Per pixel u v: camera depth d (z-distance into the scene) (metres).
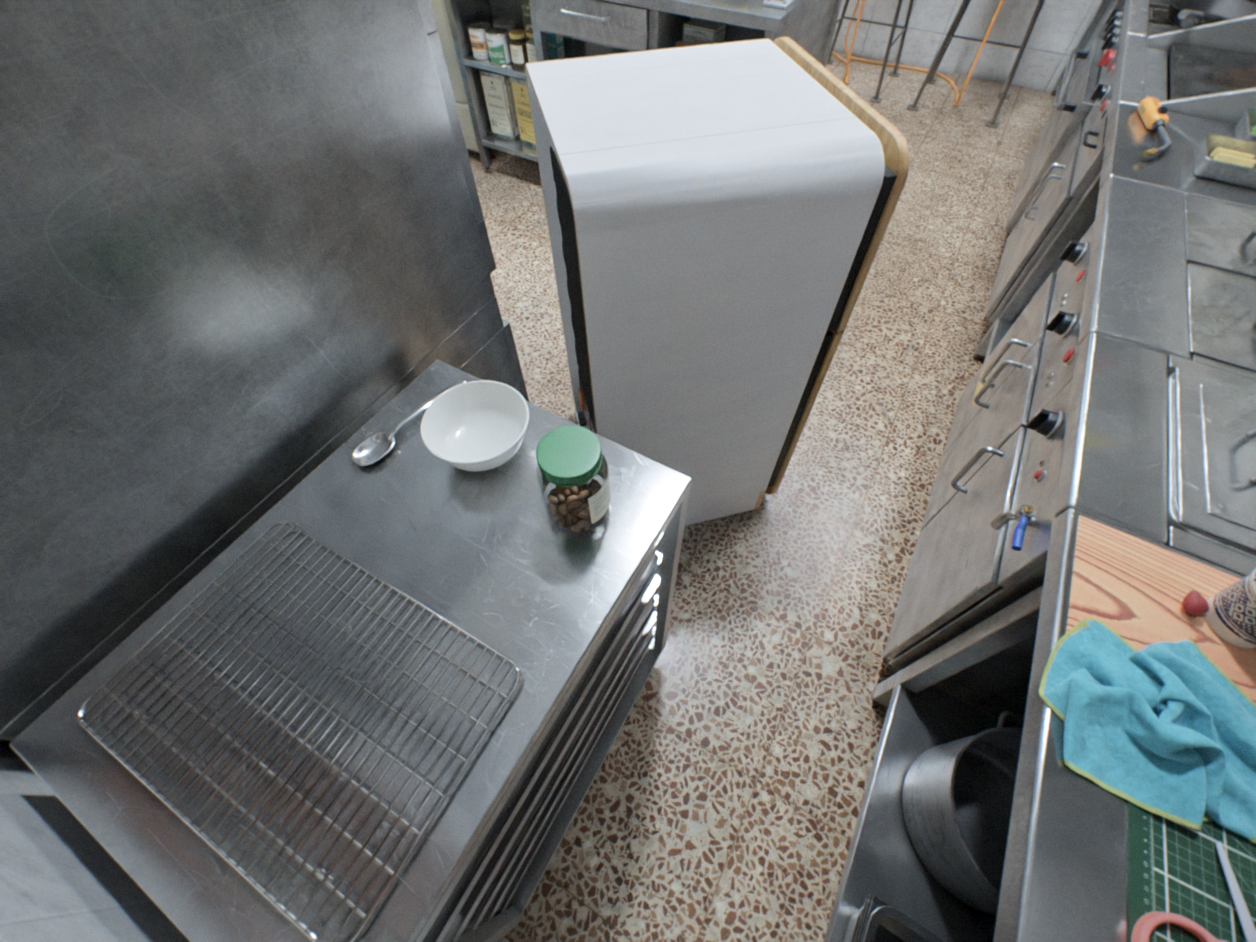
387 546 0.656
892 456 1.831
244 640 0.590
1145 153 1.230
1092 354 0.874
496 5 2.511
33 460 0.492
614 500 0.693
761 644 1.466
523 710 0.548
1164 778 0.515
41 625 0.553
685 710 1.370
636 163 0.791
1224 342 0.883
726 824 1.230
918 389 2.010
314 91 0.571
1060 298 1.261
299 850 0.481
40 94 0.406
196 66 0.478
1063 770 0.533
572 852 1.201
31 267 0.439
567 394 2.001
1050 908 0.472
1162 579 0.647
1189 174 1.207
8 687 0.550
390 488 0.704
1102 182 1.235
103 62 0.427
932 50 3.703
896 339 2.169
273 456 0.709
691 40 2.134
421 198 0.746
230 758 0.508
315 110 0.579
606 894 1.158
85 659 0.606
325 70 0.572
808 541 1.646
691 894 1.158
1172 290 0.968
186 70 0.473
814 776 1.284
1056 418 0.941
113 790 0.509
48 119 0.414
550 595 0.619
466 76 2.567
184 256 0.529
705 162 0.797
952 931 0.972
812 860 1.191
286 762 0.506
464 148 0.825
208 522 0.667
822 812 1.243
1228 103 1.338
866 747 1.320
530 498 0.695
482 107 2.743
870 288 2.359
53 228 0.441
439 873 0.472
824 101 0.913
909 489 1.754
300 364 0.689
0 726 0.558
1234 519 0.685
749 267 0.918
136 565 0.612
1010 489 1.010
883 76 3.379
